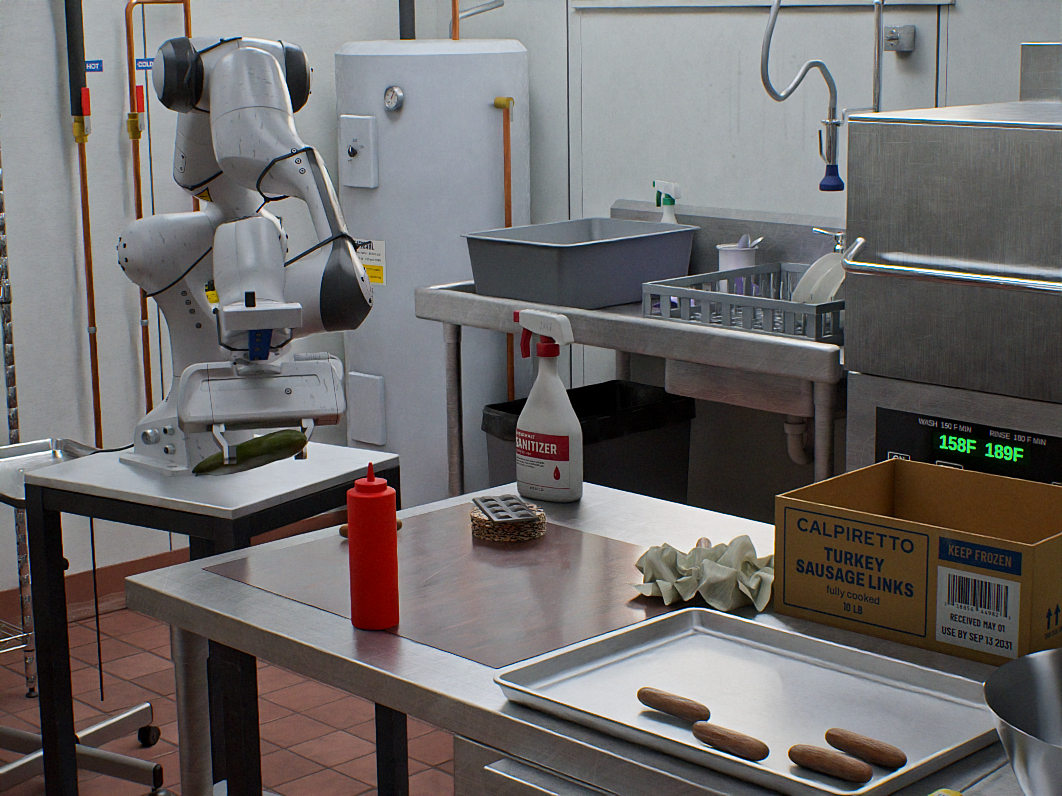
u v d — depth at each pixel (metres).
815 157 4.892
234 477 2.923
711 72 5.094
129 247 2.866
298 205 5.561
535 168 5.619
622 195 5.388
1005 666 1.720
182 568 2.498
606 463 4.859
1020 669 1.732
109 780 4.147
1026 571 2.045
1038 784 1.583
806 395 4.233
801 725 1.922
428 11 5.798
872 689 2.019
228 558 2.541
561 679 2.063
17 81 4.901
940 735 1.891
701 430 5.305
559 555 2.529
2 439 5.006
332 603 2.340
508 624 2.252
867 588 2.188
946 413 3.842
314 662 2.193
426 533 2.643
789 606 2.267
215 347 2.925
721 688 2.029
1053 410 3.667
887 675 2.042
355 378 5.376
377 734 3.134
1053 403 3.666
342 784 4.109
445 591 2.381
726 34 5.039
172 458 2.970
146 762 3.980
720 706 1.978
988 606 2.083
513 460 4.859
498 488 2.886
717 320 4.513
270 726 4.446
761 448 5.161
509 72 5.224
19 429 4.537
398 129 5.159
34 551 2.987
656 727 1.923
